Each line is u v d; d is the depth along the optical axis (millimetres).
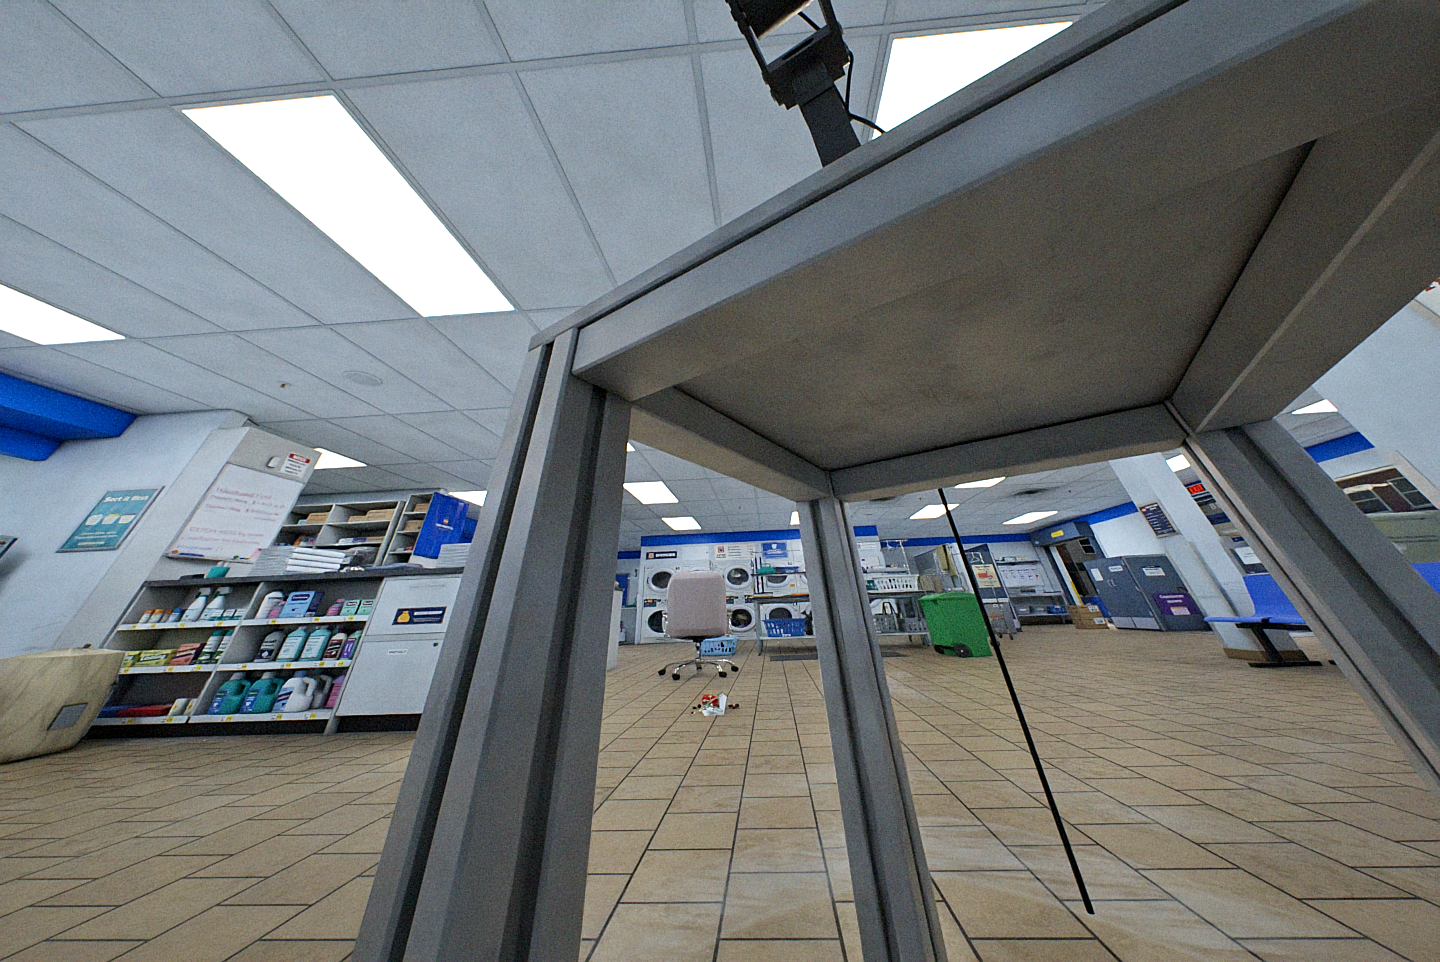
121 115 1515
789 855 959
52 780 1656
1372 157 118
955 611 4659
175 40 1329
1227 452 272
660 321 165
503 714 120
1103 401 302
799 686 3097
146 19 1281
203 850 1079
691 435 257
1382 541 224
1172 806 1117
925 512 8408
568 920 115
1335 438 5181
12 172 1686
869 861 280
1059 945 680
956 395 285
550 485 160
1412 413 1501
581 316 204
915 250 129
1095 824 1042
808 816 1137
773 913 776
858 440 355
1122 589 7529
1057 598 10496
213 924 803
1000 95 118
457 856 103
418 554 4854
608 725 2180
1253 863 868
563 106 1538
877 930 263
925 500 7473
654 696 2922
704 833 1069
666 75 1460
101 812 1336
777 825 1095
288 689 2341
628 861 959
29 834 1204
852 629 347
